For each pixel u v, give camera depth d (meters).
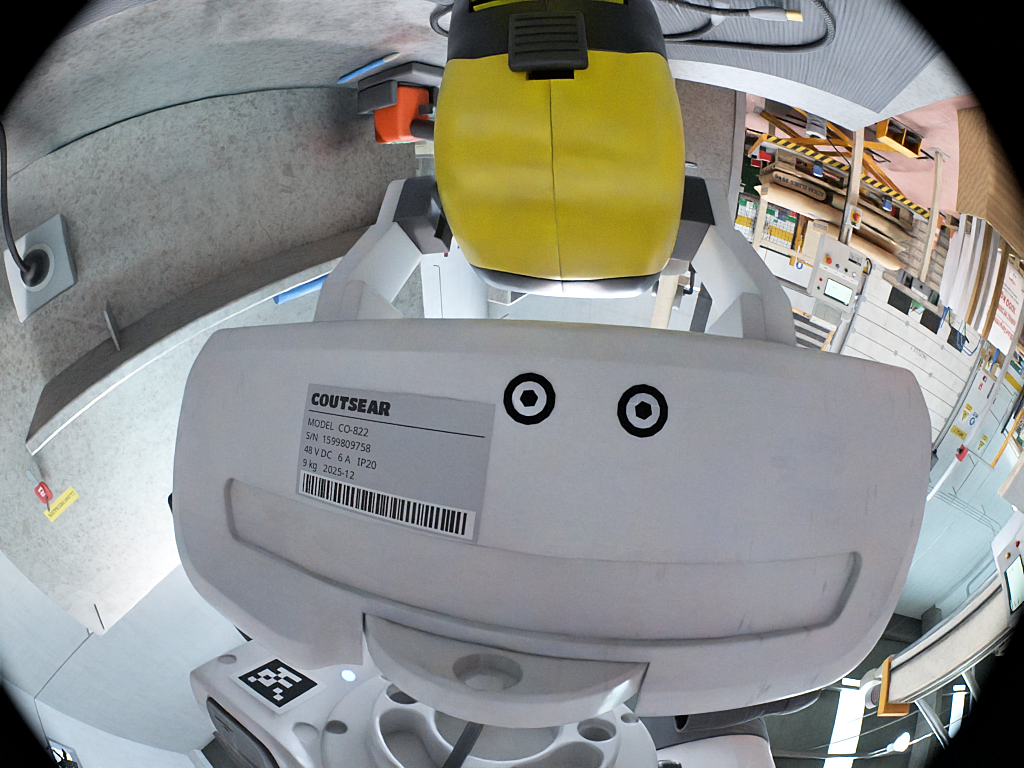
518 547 0.054
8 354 0.105
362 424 0.063
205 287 0.333
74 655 1.105
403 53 0.275
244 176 0.330
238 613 0.053
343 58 0.255
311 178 0.420
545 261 0.071
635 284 0.074
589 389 0.055
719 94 0.557
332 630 0.054
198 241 0.315
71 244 0.156
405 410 0.061
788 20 0.070
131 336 0.233
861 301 3.119
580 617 0.052
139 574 0.313
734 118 0.576
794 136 1.688
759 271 0.058
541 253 0.069
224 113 0.255
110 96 0.084
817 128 1.008
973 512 1.972
